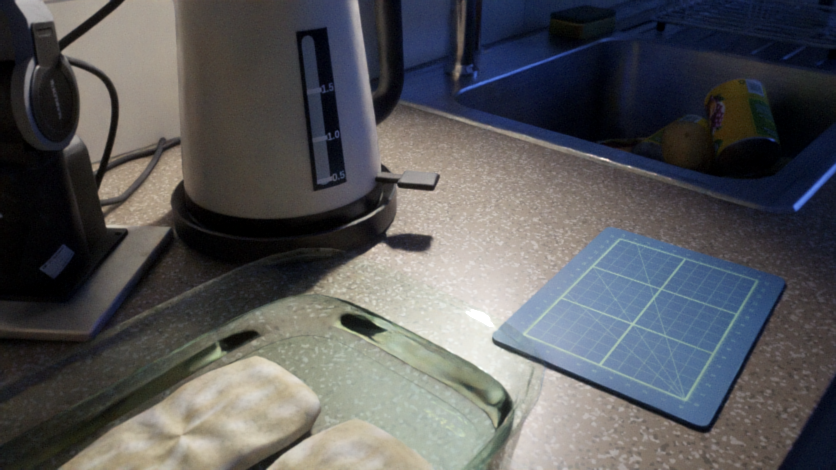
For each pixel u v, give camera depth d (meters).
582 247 0.542
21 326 0.439
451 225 0.573
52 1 0.610
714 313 0.462
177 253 0.534
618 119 1.162
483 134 0.751
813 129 0.980
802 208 0.599
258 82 0.475
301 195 0.509
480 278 0.504
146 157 0.697
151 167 0.663
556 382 0.407
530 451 0.361
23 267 0.461
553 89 1.032
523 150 0.712
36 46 0.416
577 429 0.374
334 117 0.502
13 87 0.407
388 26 0.604
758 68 1.004
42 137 0.426
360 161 0.533
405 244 0.546
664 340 0.437
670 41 1.090
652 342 0.435
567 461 0.355
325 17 0.478
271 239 0.507
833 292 0.488
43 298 0.461
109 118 0.681
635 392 0.396
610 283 0.493
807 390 0.401
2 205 0.440
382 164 0.624
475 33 1.016
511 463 0.354
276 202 0.507
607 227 0.565
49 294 0.463
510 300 0.479
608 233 0.556
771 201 0.606
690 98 1.081
